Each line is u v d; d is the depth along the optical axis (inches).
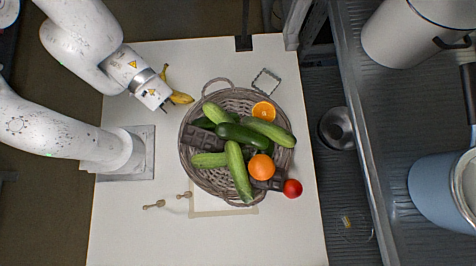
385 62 17.89
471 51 18.54
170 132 22.84
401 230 15.24
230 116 19.99
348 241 28.68
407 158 16.44
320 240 19.89
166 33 60.72
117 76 15.71
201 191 21.27
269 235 20.12
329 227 29.15
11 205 50.35
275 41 25.20
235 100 23.21
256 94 21.79
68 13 10.58
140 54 25.27
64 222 49.08
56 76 58.27
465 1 13.23
